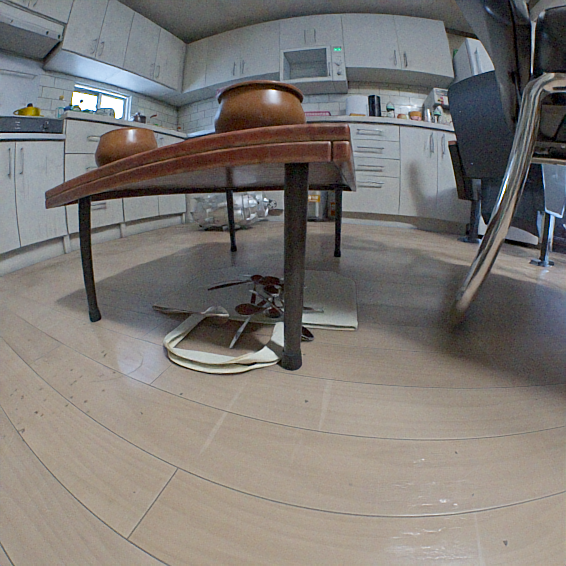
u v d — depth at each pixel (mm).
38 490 91
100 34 923
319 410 225
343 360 302
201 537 103
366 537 104
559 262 973
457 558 71
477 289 268
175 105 2390
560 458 103
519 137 175
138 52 1343
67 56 824
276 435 196
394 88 1860
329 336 358
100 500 109
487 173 1002
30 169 765
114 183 237
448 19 1224
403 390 242
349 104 1858
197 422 205
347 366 290
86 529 82
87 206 335
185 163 209
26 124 656
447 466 144
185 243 1142
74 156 1018
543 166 655
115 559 71
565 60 90
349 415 216
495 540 71
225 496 137
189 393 242
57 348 286
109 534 86
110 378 247
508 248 1266
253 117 235
